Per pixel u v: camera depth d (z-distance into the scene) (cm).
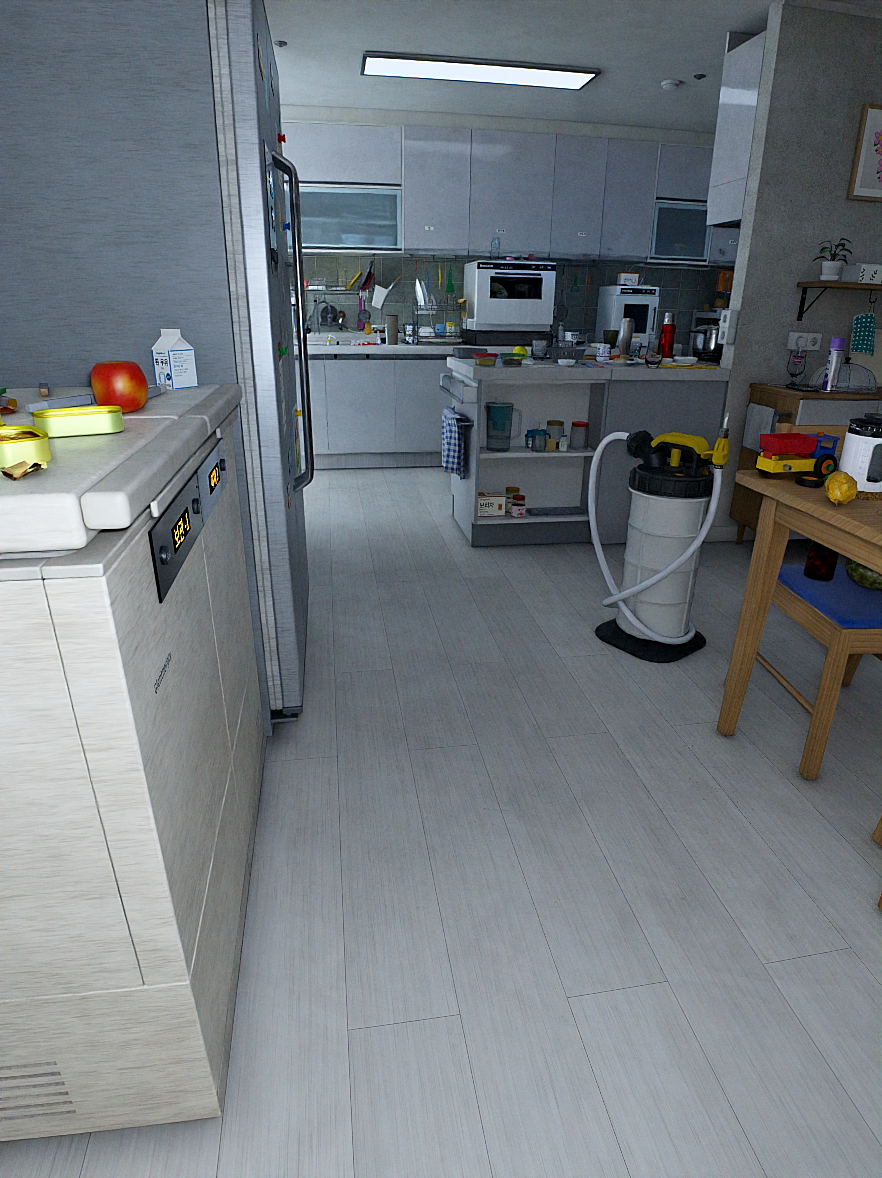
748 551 334.7
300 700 178.1
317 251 457.9
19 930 74.5
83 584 60.6
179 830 82.2
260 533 159.5
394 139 439.1
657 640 228.3
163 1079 88.0
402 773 171.8
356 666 222.6
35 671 63.0
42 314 133.9
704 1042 107.5
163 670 79.4
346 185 445.2
